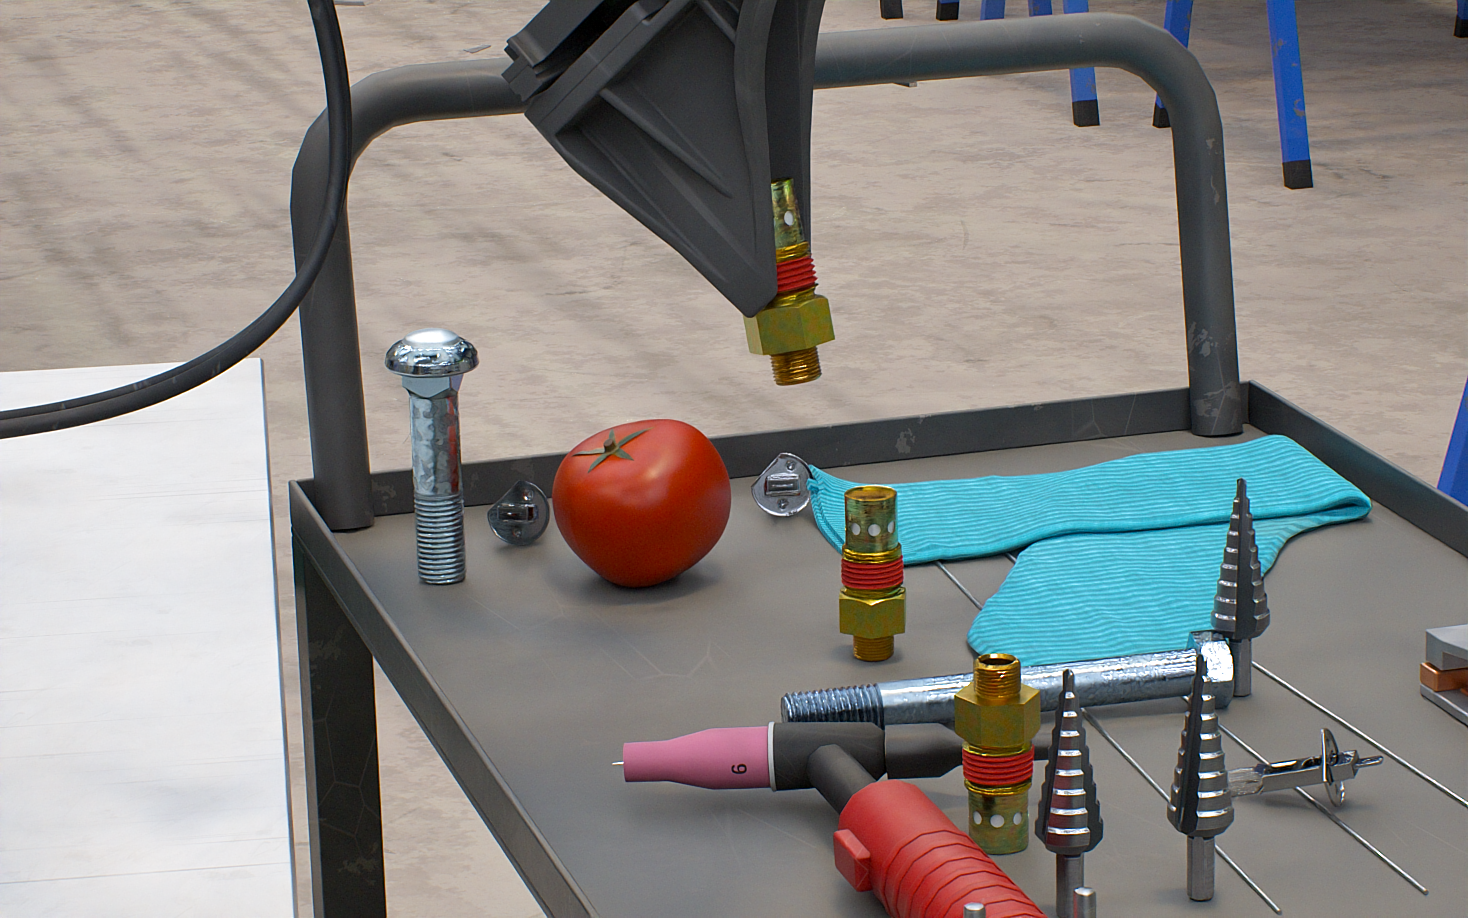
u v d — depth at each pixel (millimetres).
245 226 5130
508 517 1519
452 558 1480
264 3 6789
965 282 4738
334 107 1178
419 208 5206
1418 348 4390
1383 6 6479
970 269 4801
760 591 1465
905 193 5218
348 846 1575
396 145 5603
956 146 5498
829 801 1224
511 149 5556
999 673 1198
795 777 1246
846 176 5328
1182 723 1318
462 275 4839
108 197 5321
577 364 4417
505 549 1523
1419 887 1175
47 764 1271
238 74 6159
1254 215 5041
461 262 4905
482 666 1392
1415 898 1170
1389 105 5695
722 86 1136
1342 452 1578
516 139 5622
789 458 1553
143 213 5220
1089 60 1620
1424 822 1228
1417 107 5676
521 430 4163
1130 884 1186
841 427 1614
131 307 4725
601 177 1145
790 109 1167
